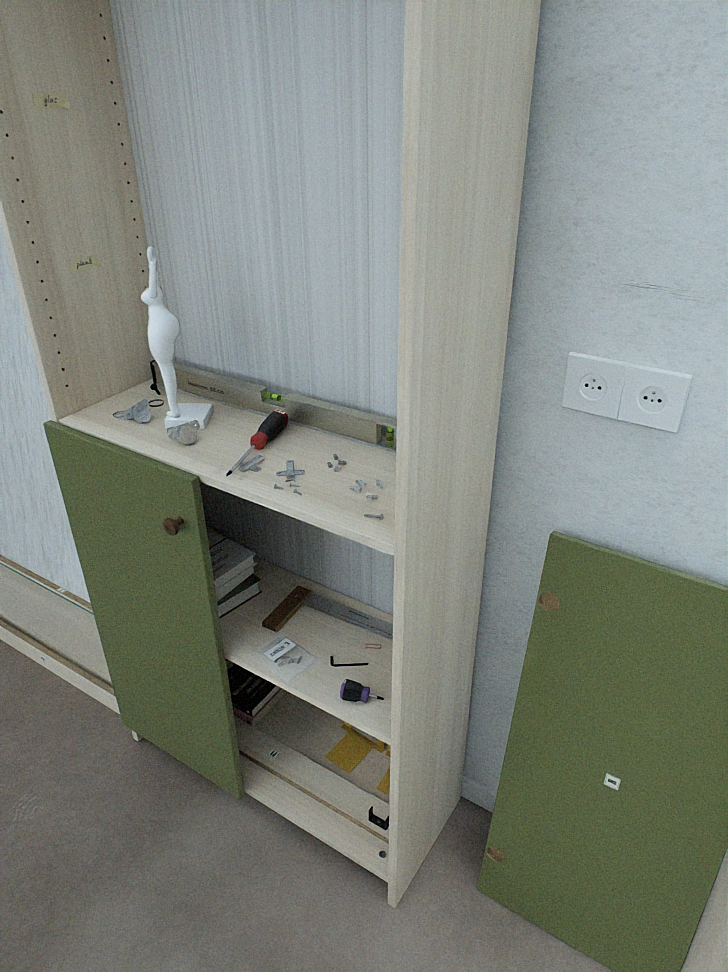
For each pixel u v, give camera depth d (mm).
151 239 1366
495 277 968
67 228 1227
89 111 1201
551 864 1335
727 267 885
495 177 881
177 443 1237
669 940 1242
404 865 1401
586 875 1299
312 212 1141
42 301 1226
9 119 1095
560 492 1157
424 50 675
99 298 1320
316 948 1368
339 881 1478
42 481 1784
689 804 1150
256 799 1642
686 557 1086
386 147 1024
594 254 965
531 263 1017
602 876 1280
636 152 884
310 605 1474
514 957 1352
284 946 1372
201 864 1512
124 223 1320
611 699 1173
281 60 1054
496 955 1355
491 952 1359
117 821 1598
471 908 1429
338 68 1011
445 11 686
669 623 1085
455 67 730
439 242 806
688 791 1145
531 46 864
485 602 1353
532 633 1219
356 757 1629
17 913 1429
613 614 1130
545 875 1350
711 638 1057
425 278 802
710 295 909
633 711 1158
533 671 1239
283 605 1465
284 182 1145
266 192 1172
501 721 1474
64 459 1324
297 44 1029
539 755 1281
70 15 1129
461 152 791
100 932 1396
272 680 1321
